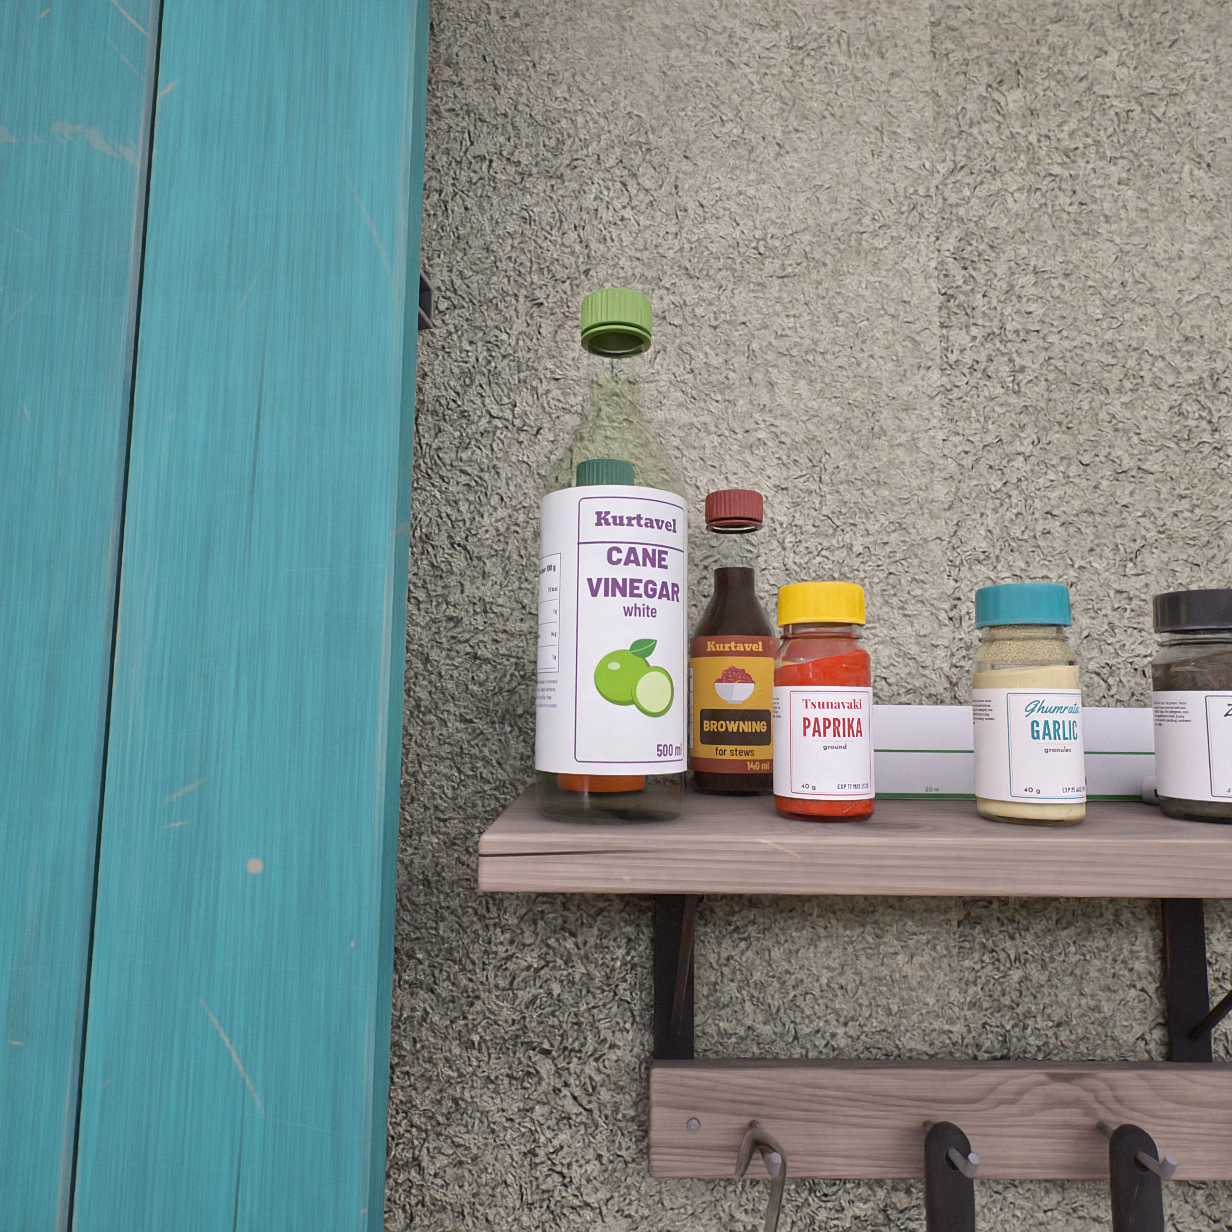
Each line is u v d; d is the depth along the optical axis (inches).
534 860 12.15
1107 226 21.82
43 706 13.14
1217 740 14.09
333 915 12.19
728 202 21.72
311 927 12.22
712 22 22.36
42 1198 12.30
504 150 21.90
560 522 13.71
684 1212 19.20
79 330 13.79
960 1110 18.61
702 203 21.72
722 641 17.54
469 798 20.14
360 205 13.37
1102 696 20.49
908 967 19.78
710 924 19.90
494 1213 19.11
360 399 13.01
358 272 13.25
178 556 13.12
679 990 17.62
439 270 21.45
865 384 21.30
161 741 12.83
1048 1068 18.87
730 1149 18.45
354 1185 11.74
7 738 13.16
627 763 12.99
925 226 21.77
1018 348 21.47
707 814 14.57
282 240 13.48
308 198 13.50
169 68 14.11
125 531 13.29
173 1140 12.14
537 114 21.96
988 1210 19.27
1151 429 21.31
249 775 12.59
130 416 13.64
